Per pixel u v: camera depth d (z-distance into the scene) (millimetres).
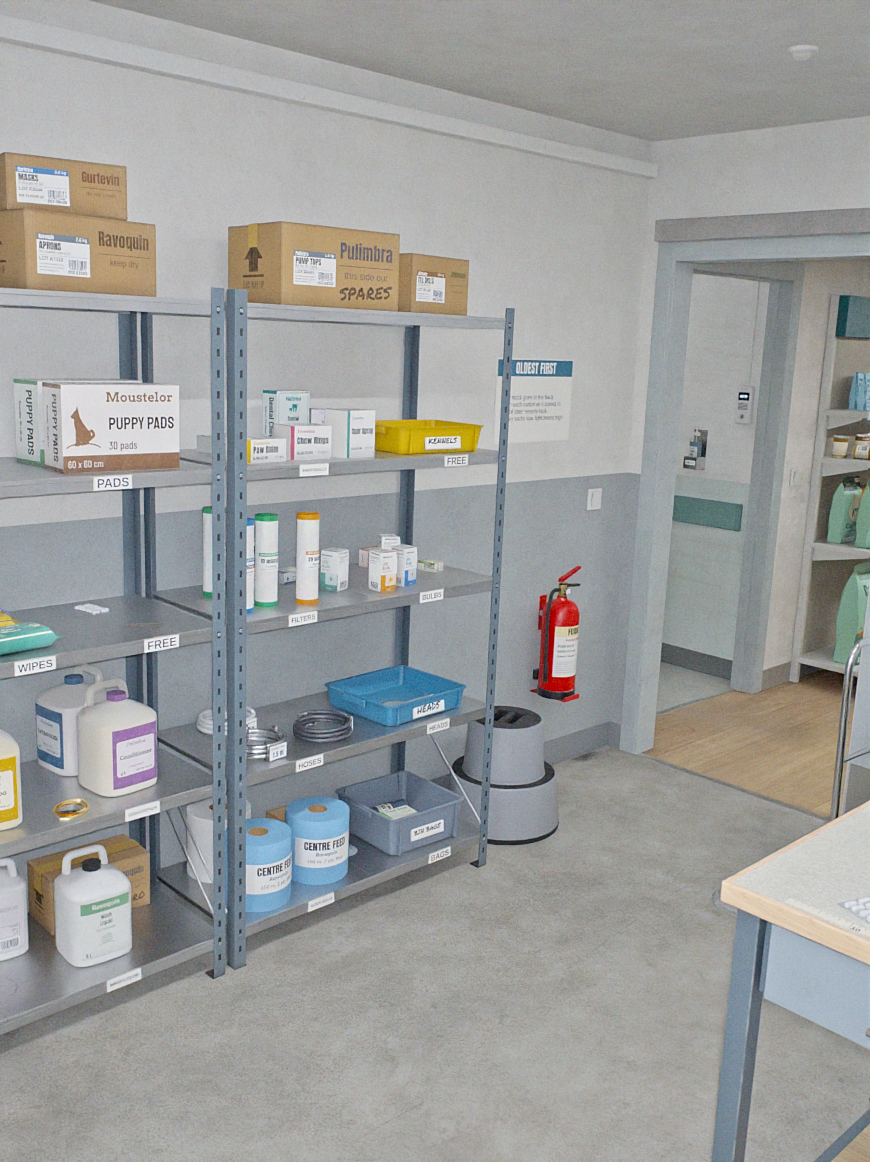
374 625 3844
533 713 4072
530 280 4072
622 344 4509
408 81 3526
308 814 3333
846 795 4087
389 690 3735
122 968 2853
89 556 3063
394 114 3447
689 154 4299
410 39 3041
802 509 5779
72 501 3000
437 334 3804
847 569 6205
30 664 2507
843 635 5825
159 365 3106
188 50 2998
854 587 5756
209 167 3103
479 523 4116
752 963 1753
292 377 3422
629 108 3812
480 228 3854
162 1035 2784
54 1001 2707
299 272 2913
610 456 4586
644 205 4447
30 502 2920
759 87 3440
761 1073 2725
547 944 3275
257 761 3085
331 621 3706
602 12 2729
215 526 2778
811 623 6023
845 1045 2849
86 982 2787
